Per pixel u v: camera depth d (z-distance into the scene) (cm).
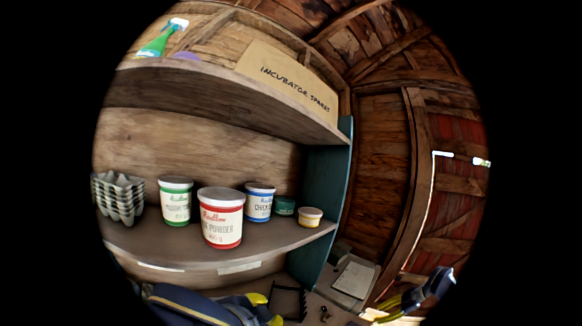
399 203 60.4
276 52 16.9
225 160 32.2
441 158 36.3
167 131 19.2
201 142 26.8
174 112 19.5
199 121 25.4
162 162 19.2
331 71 69.3
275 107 19.8
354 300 25.9
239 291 30.2
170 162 21.0
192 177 25.9
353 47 56.3
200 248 13.4
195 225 19.2
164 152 19.4
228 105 19.4
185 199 17.9
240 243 19.1
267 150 41.3
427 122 38.8
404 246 43.0
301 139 40.5
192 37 12.8
